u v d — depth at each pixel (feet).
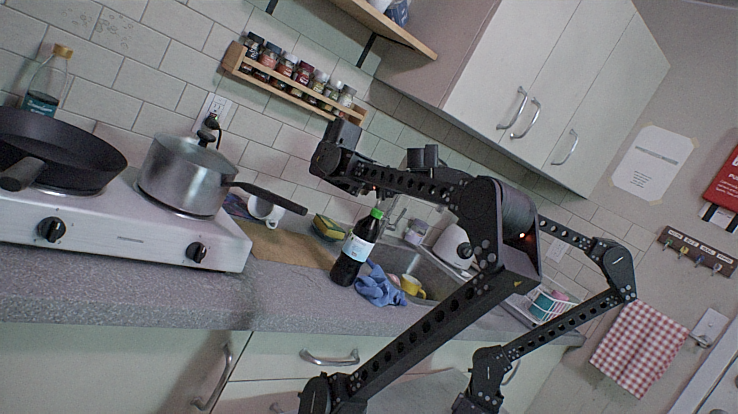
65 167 2.514
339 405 2.443
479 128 5.115
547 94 5.549
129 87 3.989
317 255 4.487
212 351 3.145
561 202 7.541
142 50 3.925
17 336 2.382
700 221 6.379
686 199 6.528
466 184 2.188
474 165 7.115
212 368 3.210
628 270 3.849
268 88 4.445
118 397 2.880
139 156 4.276
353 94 5.081
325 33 4.818
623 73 6.306
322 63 4.918
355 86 5.275
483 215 2.056
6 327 2.333
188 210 3.124
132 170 3.434
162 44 3.990
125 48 3.851
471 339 4.884
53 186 2.584
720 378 5.916
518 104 5.321
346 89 5.050
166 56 4.047
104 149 3.088
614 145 7.045
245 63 4.269
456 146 6.692
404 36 4.461
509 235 2.158
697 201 6.446
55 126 3.036
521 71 5.102
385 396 3.976
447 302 2.177
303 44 4.707
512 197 2.086
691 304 6.254
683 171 6.618
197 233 3.041
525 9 4.725
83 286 2.443
